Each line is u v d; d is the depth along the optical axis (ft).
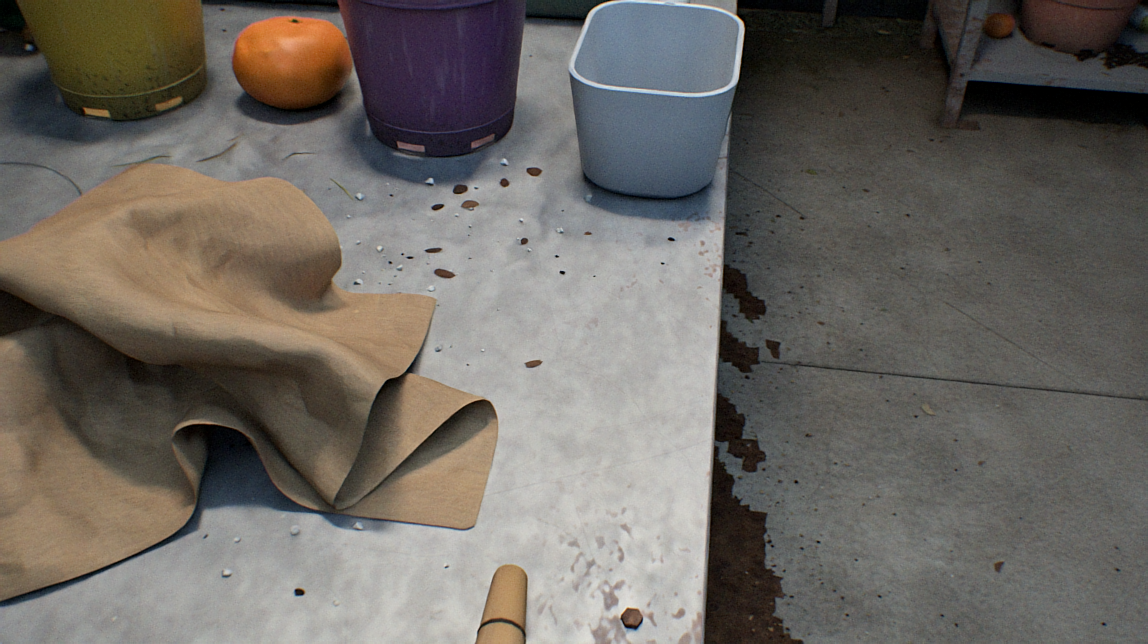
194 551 1.334
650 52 2.147
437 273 1.784
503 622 1.199
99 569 1.311
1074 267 6.698
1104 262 6.745
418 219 1.910
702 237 1.883
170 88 2.162
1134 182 7.494
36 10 2.009
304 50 2.113
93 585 1.292
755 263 6.668
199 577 1.304
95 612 1.263
